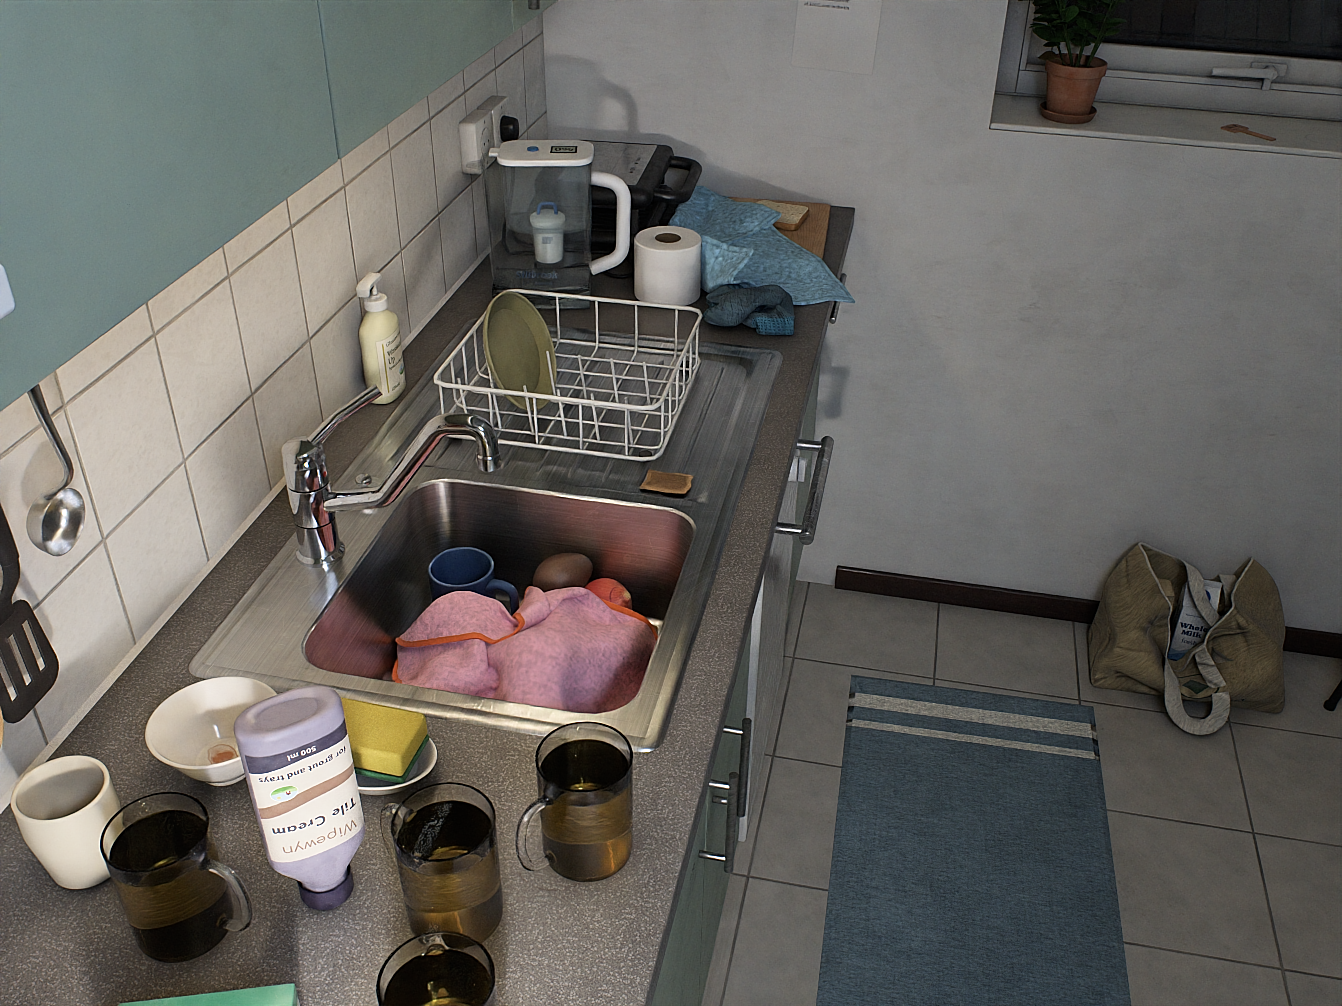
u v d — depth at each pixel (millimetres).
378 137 1689
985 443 2594
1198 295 2327
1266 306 2310
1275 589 2556
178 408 1303
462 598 1464
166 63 682
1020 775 2378
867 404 2604
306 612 1334
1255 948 2059
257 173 791
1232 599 2490
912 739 2457
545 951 986
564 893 1034
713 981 2000
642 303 1798
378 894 1030
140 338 1221
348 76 896
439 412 1709
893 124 2276
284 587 1370
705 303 2005
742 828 2085
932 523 2730
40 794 1028
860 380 2577
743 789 1584
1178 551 2635
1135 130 2215
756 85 2291
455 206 2001
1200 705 2553
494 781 1137
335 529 1400
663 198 2139
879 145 2303
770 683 2186
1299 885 2168
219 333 1362
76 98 613
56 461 1120
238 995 871
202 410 1349
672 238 1997
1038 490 2628
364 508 1359
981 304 2430
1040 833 2258
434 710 1208
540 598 1471
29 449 1082
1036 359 2468
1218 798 2339
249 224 790
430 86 1043
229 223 767
